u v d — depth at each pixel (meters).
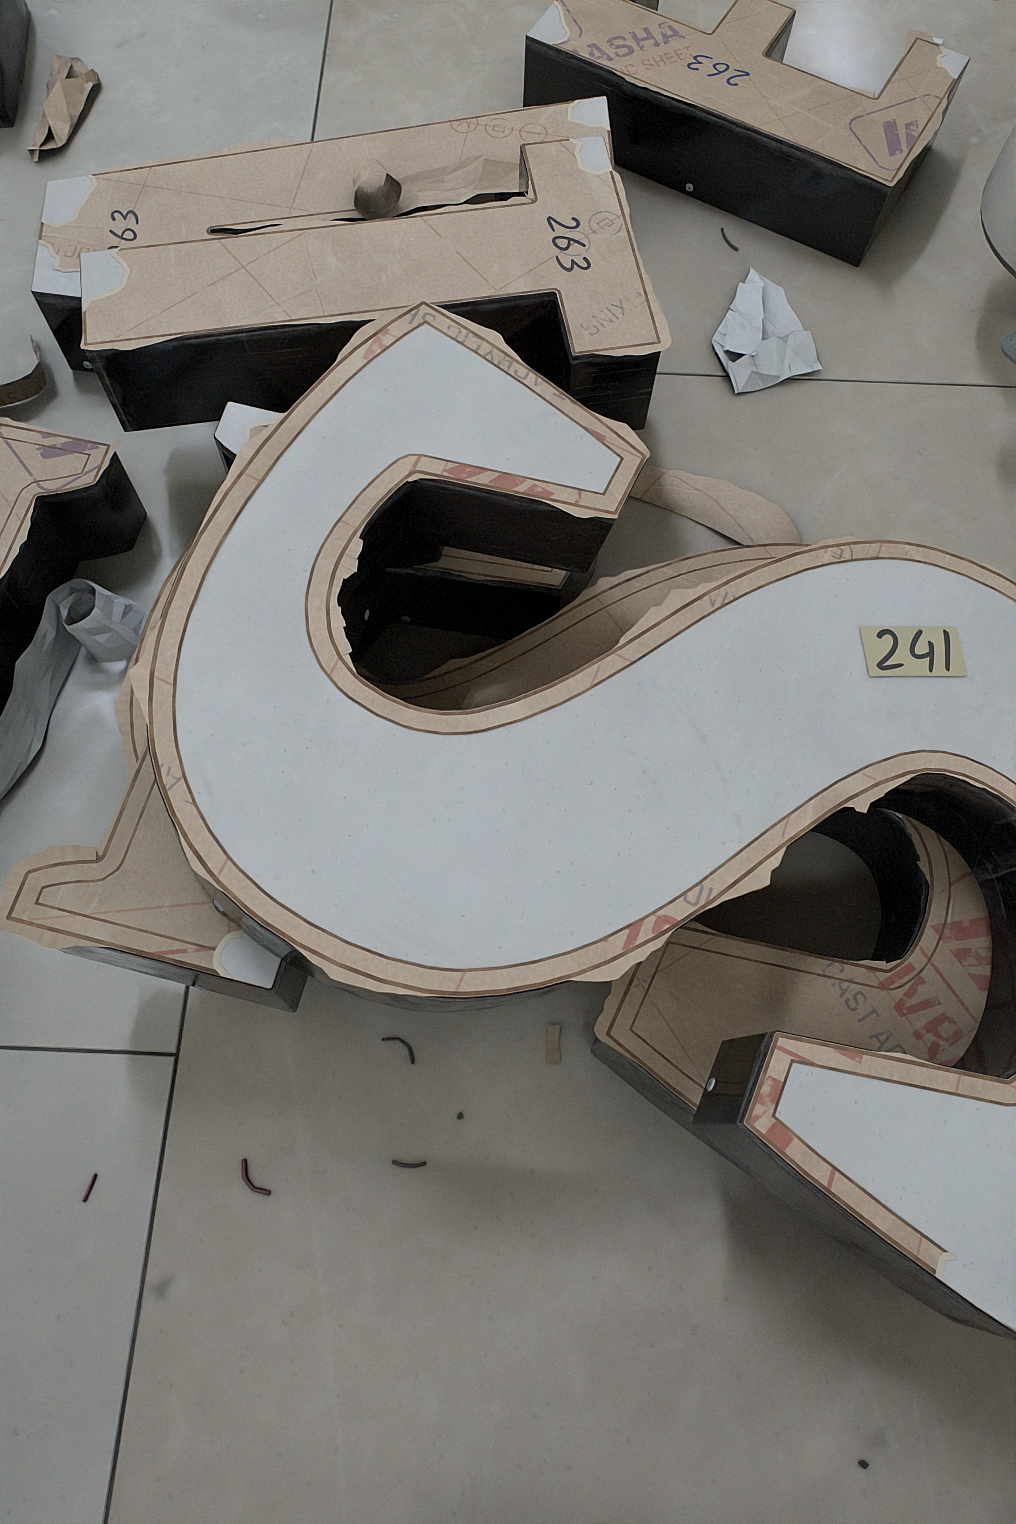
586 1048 0.478
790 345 0.614
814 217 0.640
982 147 0.692
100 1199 0.453
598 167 0.521
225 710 0.354
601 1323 0.438
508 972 0.343
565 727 0.375
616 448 0.417
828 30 0.732
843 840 0.511
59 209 0.584
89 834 0.513
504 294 0.490
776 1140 0.341
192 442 0.599
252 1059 0.475
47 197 0.588
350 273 0.494
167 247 0.498
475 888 0.350
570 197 0.513
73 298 0.563
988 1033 0.407
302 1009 0.483
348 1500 0.414
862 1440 0.424
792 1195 0.366
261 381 0.513
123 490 0.548
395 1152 0.461
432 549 0.493
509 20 0.732
